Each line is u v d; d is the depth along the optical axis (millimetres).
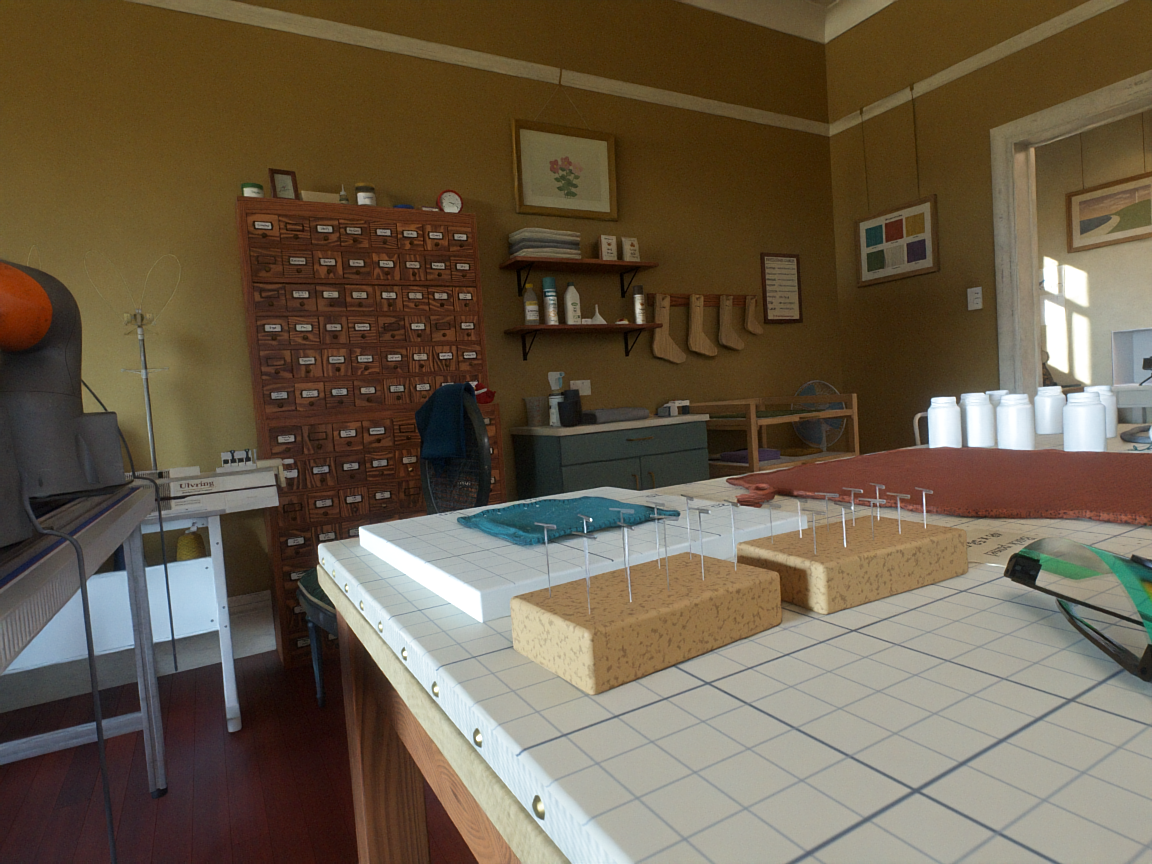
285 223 2513
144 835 1511
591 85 3376
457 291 2856
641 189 3547
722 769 231
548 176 3250
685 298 3676
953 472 814
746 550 425
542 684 310
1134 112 3016
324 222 2586
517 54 3181
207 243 2543
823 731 251
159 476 2026
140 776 1767
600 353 3427
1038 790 207
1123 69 2933
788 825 199
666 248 3633
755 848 191
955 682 282
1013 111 3331
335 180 2773
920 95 3736
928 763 226
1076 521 547
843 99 4164
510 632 382
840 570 375
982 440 1088
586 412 2973
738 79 3884
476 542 540
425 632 392
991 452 973
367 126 2836
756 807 209
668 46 3628
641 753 245
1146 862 175
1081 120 3097
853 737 245
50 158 2305
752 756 238
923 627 345
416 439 2666
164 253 2474
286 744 1882
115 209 2398
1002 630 334
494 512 645
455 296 2852
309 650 2478
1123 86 2923
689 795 218
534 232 3030
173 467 2494
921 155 3761
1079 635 321
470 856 1362
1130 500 585
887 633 341
